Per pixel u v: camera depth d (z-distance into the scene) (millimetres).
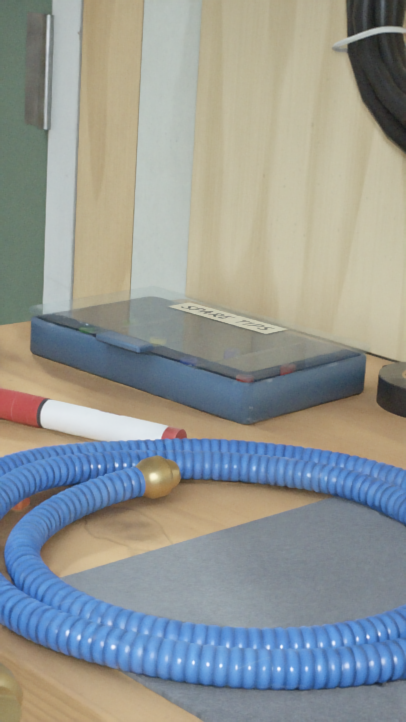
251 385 870
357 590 648
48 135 1327
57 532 699
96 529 705
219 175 1145
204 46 1138
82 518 718
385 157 1020
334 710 542
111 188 1276
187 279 1189
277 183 1100
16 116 1365
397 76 929
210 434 856
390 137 935
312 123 1066
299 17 1061
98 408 892
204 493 761
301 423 887
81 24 1275
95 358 955
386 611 593
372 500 738
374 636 578
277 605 628
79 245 1320
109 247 1289
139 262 1262
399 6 961
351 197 1048
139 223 1255
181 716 537
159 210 1233
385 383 920
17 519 712
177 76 1194
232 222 1142
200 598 630
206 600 629
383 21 936
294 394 901
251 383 871
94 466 749
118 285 1287
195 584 644
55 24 1297
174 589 637
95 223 1299
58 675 562
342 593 644
